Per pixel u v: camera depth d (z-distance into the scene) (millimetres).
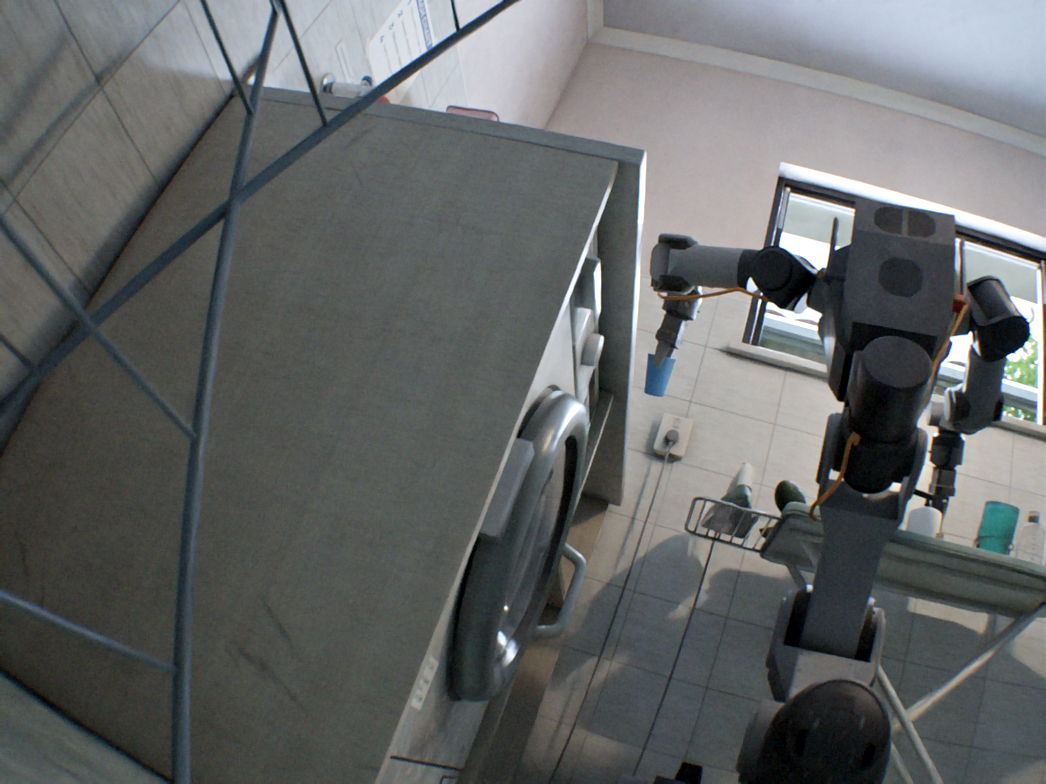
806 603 1314
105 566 792
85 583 783
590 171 1016
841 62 2804
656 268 1764
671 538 2082
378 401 872
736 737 1802
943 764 1691
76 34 830
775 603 1966
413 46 1716
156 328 948
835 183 2699
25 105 790
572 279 933
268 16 1196
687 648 1930
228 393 892
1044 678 1757
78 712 708
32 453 871
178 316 954
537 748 1833
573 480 1244
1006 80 2535
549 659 1893
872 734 759
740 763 949
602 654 1942
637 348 2380
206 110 1126
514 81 2423
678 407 2273
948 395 1614
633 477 2178
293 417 870
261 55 914
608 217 1126
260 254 992
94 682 725
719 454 2190
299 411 873
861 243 1354
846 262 1480
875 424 1160
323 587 770
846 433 1234
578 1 2849
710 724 1826
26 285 872
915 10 2475
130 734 696
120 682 725
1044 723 1694
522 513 916
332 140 1086
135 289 750
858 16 2600
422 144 1065
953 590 1744
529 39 2448
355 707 707
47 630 755
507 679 1095
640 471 2185
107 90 915
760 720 956
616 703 1876
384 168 1048
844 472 1274
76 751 581
